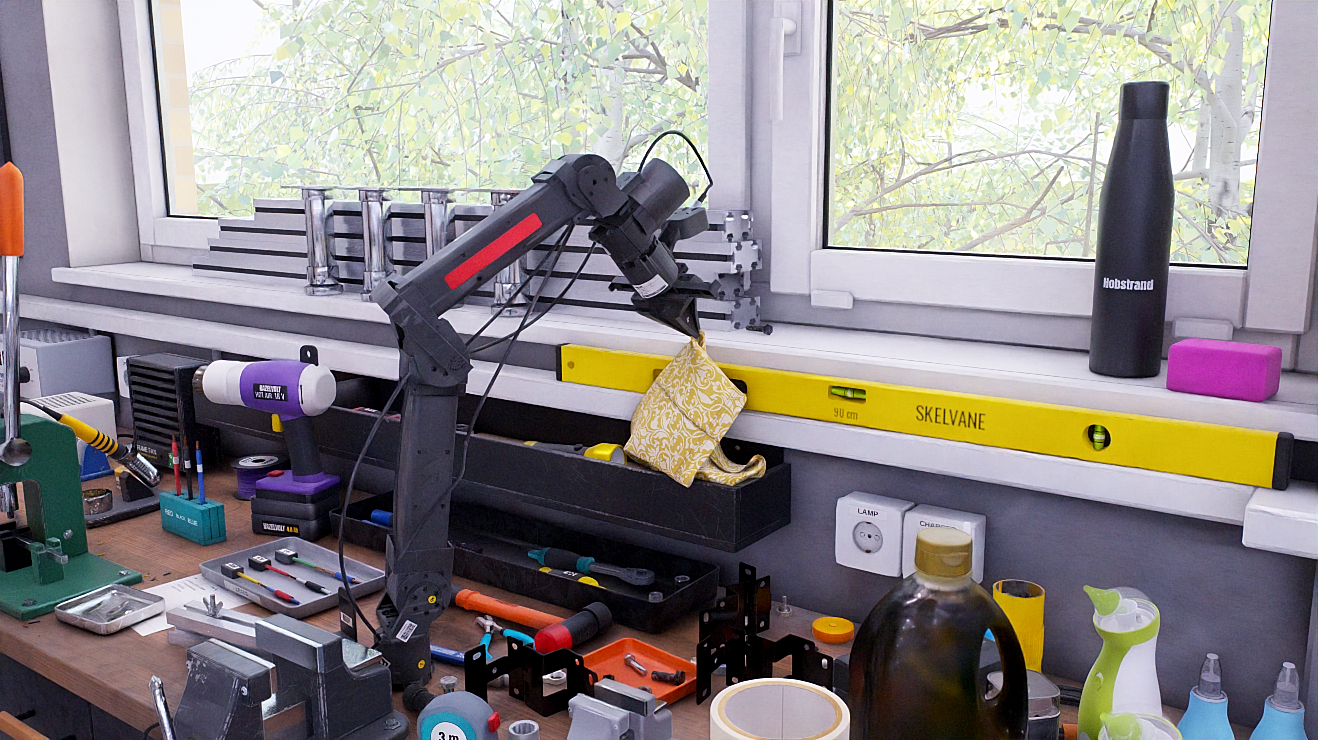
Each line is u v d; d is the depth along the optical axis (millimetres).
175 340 2098
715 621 1265
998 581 1199
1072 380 1147
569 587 1393
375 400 1831
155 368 1980
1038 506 1206
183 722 991
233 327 2035
